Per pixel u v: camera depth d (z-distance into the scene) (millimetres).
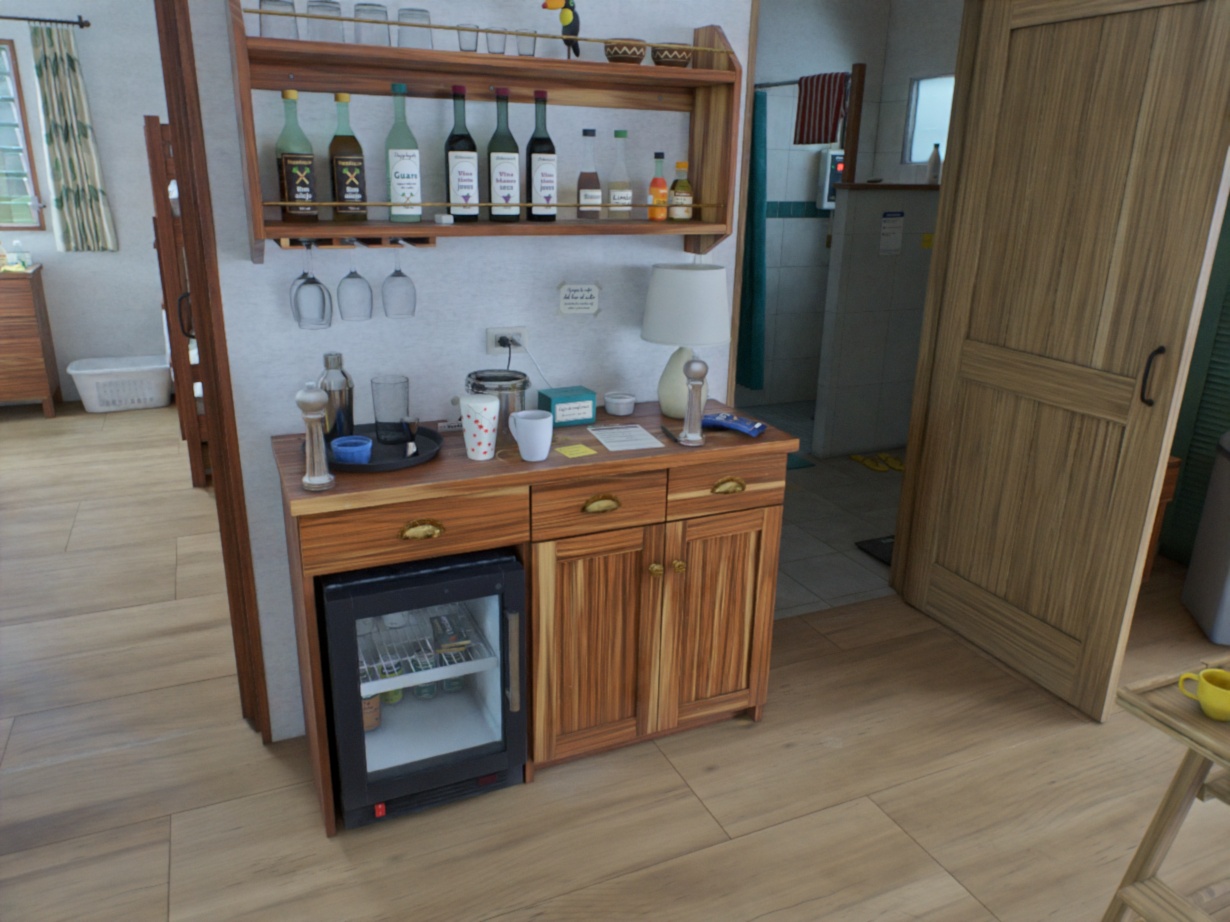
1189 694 1370
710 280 2268
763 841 2111
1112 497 2470
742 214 2546
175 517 3906
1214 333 3411
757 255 5296
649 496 2158
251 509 2220
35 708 2546
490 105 2174
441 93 2103
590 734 2297
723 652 2415
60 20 5040
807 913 1910
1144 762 2429
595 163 2327
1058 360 2589
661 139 2383
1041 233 2596
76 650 2847
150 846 2050
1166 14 2202
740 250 2578
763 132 5096
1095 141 2410
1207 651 3008
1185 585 3306
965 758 2428
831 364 4738
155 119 3765
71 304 5537
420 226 1974
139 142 5437
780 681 2770
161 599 3185
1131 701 1375
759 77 5276
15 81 5097
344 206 1988
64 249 5372
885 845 2108
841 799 2258
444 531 1958
